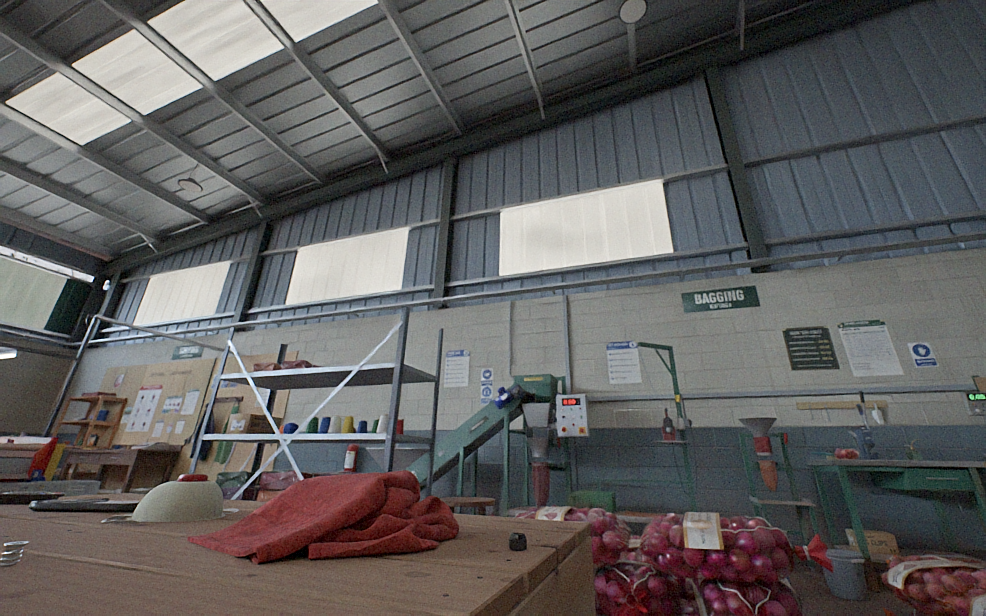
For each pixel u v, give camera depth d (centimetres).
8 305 801.0
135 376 781.3
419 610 27.0
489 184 684.5
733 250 503.0
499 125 692.6
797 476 394.5
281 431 277.5
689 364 463.8
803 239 476.0
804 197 503.4
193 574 33.9
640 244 550.8
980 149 456.7
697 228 535.1
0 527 53.6
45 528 53.5
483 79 630.7
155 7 500.4
